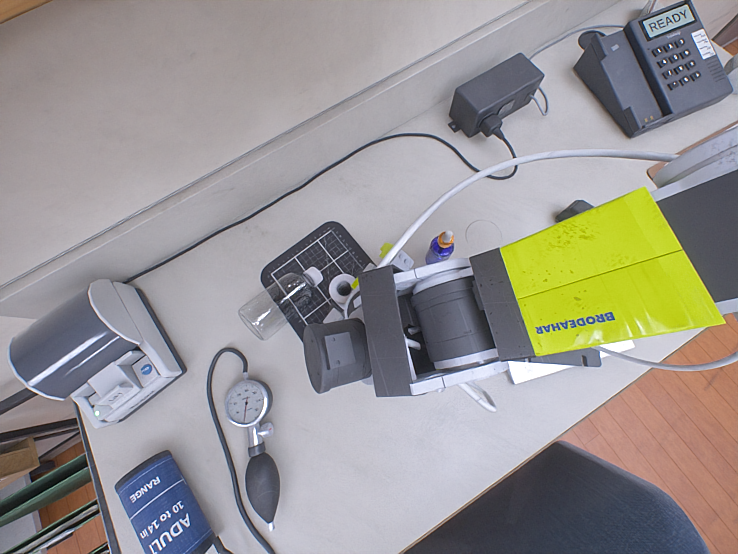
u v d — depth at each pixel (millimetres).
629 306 137
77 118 311
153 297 514
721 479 1006
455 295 194
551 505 415
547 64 603
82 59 276
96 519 1078
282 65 381
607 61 538
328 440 438
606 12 632
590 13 615
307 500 418
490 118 521
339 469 426
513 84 516
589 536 345
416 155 562
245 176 474
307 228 533
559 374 444
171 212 454
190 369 477
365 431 438
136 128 349
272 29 340
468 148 560
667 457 1031
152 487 379
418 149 566
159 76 319
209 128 398
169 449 446
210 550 408
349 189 550
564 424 426
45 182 345
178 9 283
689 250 127
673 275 128
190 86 343
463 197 533
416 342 228
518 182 535
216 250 532
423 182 546
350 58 425
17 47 248
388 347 196
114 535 504
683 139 540
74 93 293
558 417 429
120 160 370
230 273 518
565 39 618
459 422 434
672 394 1083
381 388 196
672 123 550
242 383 436
